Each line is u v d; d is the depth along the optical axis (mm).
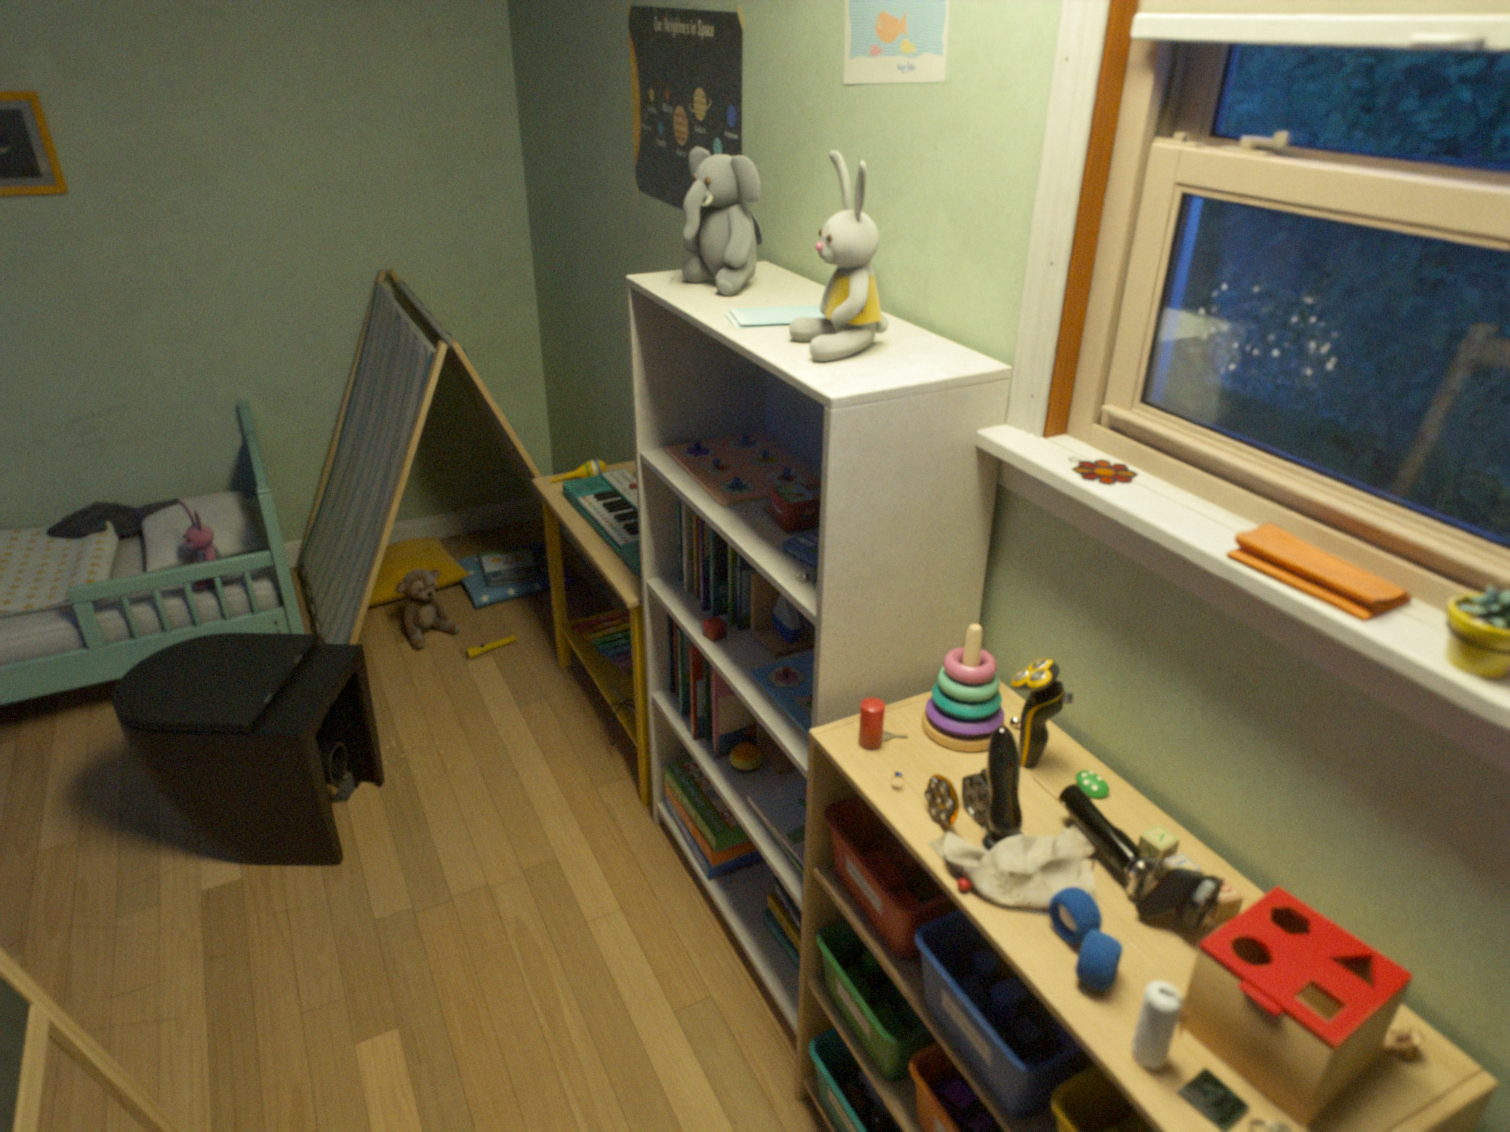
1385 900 1148
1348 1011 986
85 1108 1926
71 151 2954
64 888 2389
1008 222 1451
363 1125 1894
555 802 2646
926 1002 1427
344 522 3317
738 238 1765
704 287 1873
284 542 3687
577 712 2981
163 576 2792
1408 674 992
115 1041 2045
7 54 2810
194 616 2878
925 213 1613
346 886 2394
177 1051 2025
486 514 3979
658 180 2515
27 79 2848
